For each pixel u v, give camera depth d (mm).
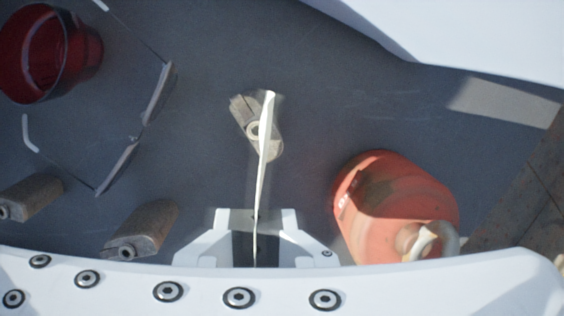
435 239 251
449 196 248
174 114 329
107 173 340
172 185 344
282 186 347
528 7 84
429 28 176
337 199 316
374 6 195
